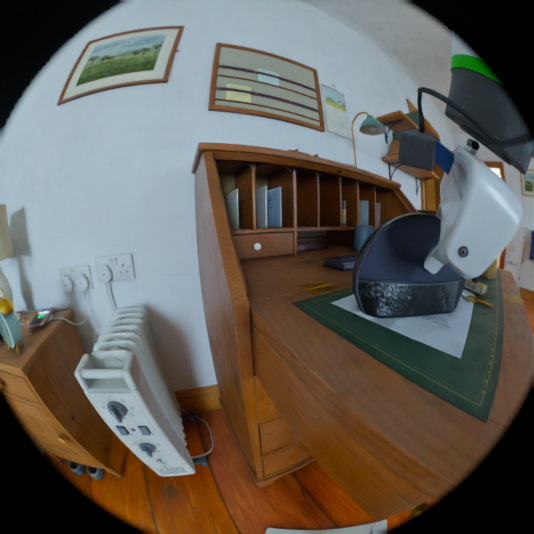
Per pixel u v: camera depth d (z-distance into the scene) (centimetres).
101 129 40.7
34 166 28.8
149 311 60.6
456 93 5.8
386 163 99.9
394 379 10.0
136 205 53.2
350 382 10.8
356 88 81.4
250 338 23.8
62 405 21.7
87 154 40.7
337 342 15.6
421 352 11.8
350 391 10.0
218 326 36.1
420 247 16.6
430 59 64.4
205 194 35.0
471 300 17.0
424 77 96.2
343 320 19.1
